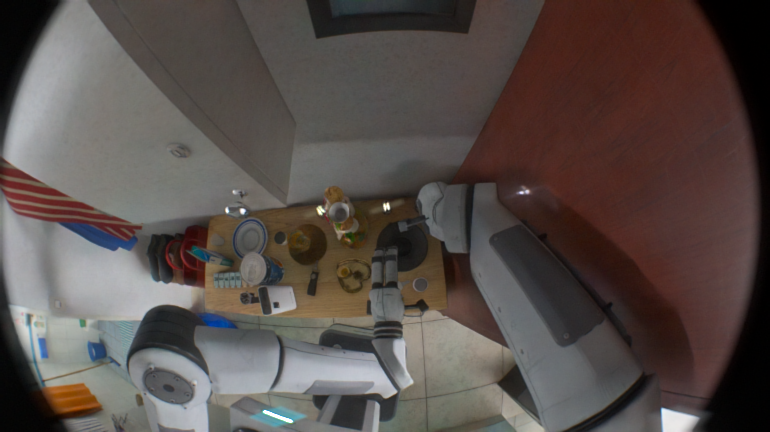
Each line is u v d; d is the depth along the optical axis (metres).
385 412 0.907
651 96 0.062
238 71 0.164
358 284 0.598
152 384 0.092
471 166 0.443
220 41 0.126
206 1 0.091
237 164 0.179
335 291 0.597
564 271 0.121
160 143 0.122
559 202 0.196
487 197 0.221
